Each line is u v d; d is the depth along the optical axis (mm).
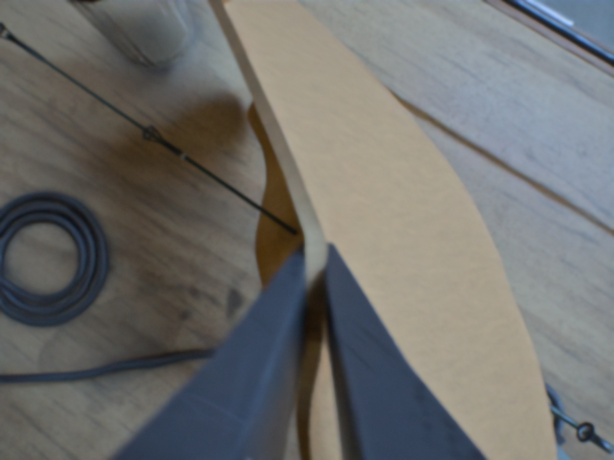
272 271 190
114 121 350
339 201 105
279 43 113
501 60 331
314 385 93
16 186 352
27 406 337
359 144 120
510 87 329
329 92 118
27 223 344
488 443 119
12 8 364
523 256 319
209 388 59
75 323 339
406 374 61
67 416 334
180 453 51
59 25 360
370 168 122
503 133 327
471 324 129
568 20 387
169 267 337
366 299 76
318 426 95
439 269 130
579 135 322
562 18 387
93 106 352
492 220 322
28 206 343
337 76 131
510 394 129
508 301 144
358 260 113
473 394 121
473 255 141
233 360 64
